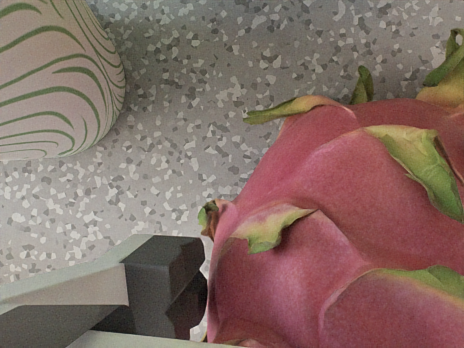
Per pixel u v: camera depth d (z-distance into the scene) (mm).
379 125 87
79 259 157
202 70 157
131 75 159
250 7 157
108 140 158
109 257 77
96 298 71
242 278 80
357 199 79
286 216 78
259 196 92
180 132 157
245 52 157
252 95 156
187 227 155
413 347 65
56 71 96
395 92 153
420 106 106
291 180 88
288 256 75
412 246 73
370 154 84
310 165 88
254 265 79
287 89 155
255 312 75
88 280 69
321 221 75
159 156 157
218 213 108
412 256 72
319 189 82
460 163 87
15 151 111
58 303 66
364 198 78
